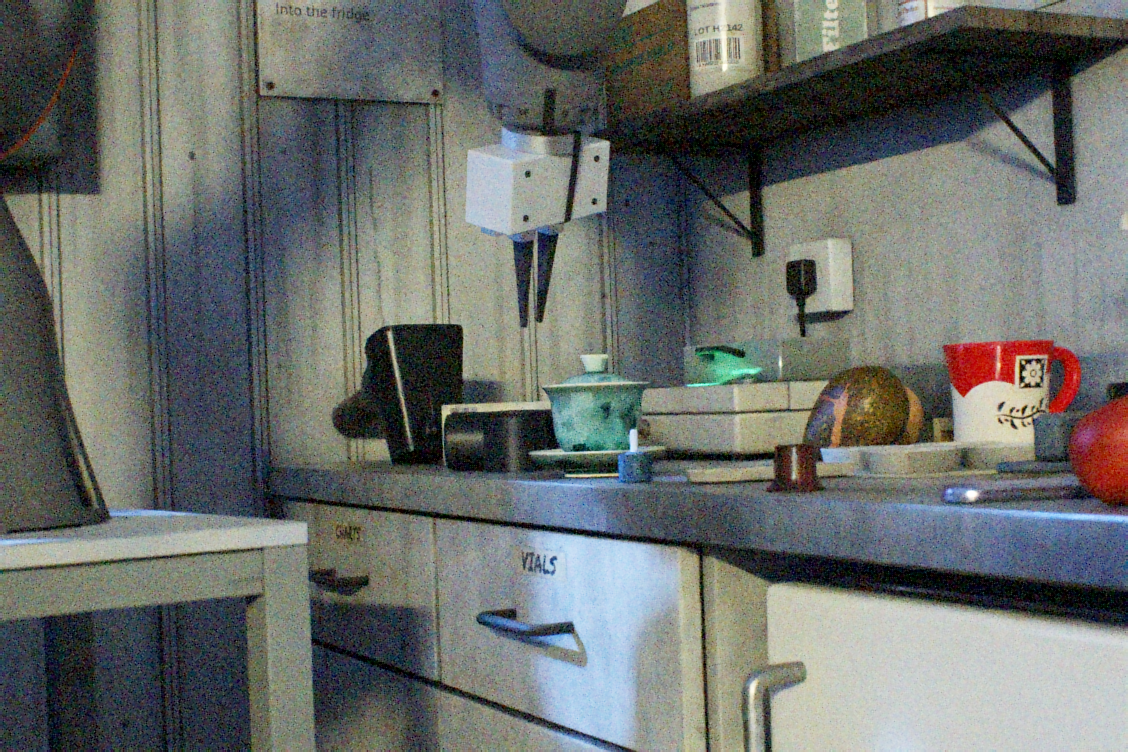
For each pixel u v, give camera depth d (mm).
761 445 1667
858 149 1995
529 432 1594
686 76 2010
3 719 1949
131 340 2023
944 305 1863
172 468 2041
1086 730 896
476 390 2216
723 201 2265
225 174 2078
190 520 1287
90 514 1272
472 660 1545
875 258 1972
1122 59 1616
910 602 1039
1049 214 1712
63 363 1987
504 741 1487
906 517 950
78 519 1255
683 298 2350
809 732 1128
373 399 1950
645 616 1251
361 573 1809
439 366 1921
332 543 1893
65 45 1328
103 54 2017
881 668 1055
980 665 971
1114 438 845
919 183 1896
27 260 1274
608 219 2300
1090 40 1591
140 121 2034
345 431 2106
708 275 2305
